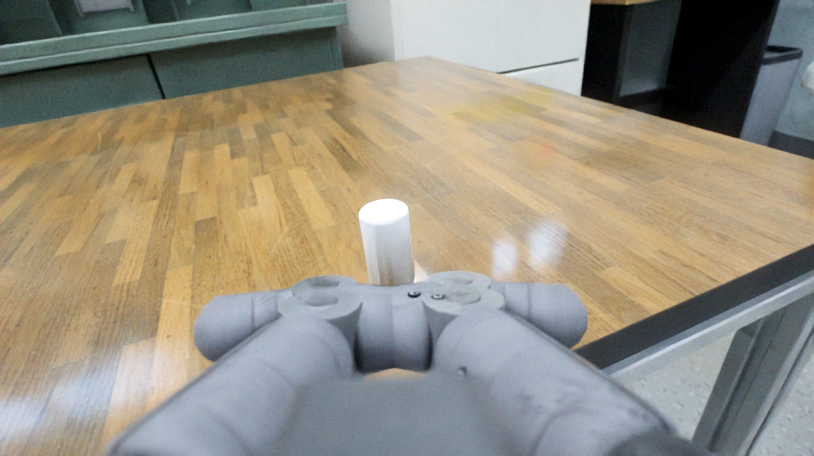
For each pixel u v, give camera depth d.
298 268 0.274
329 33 0.937
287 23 0.863
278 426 0.070
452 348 0.094
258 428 0.067
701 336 0.265
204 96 0.782
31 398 0.200
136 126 0.636
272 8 1.239
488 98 0.587
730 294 0.234
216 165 0.455
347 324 0.101
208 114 0.658
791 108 1.850
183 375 0.204
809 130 1.809
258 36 0.854
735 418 0.408
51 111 0.806
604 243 0.267
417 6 0.954
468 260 0.264
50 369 0.215
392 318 0.108
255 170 0.431
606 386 0.069
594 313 0.215
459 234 0.291
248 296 0.117
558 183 0.344
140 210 0.374
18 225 0.370
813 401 0.895
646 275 0.236
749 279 0.235
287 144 0.494
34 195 0.430
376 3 1.006
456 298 0.107
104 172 0.470
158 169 0.462
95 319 0.247
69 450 0.174
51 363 0.219
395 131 0.498
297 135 0.520
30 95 0.784
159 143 0.547
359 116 0.568
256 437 0.066
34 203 0.411
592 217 0.294
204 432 0.061
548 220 0.296
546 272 0.247
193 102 0.746
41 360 0.222
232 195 0.383
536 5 1.060
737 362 0.391
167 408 0.066
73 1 1.066
